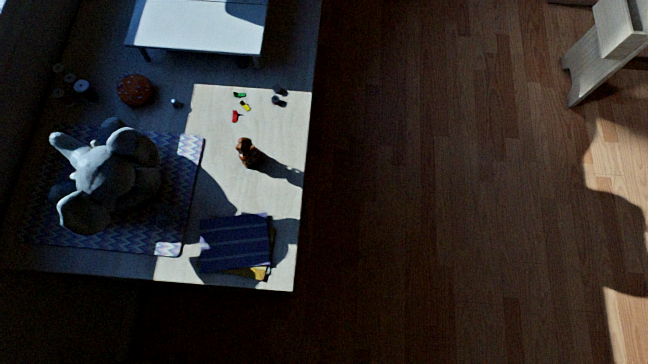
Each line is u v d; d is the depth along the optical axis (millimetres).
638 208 1600
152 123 865
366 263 1510
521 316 1453
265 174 828
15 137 824
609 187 1629
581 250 1539
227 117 872
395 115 1728
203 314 1440
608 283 1498
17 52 812
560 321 1449
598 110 1751
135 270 758
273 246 777
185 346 1402
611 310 1465
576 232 1563
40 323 943
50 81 913
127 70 910
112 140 622
